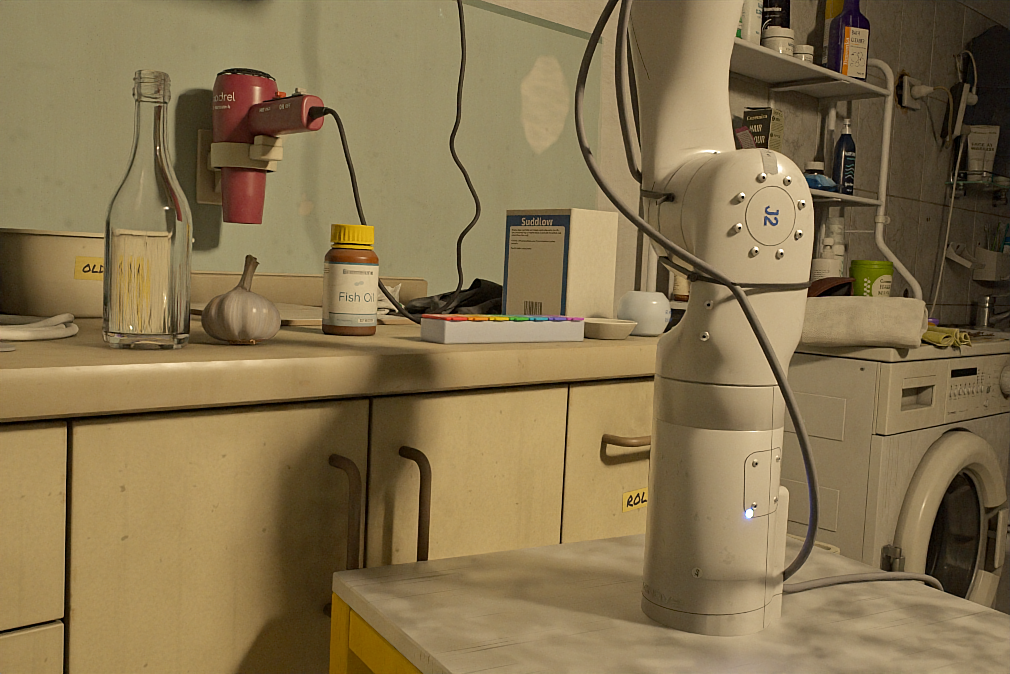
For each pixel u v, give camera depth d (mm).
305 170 1426
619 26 602
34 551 649
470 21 1618
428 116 1574
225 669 756
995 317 3036
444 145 1602
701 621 657
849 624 691
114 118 1230
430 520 888
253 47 1352
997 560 1928
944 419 1780
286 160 1403
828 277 2007
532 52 1722
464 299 1349
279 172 1397
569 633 648
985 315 3050
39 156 1172
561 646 626
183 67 1286
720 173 633
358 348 830
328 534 812
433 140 1585
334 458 801
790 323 656
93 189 1219
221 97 1227
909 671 612
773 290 645
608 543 865
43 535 653
